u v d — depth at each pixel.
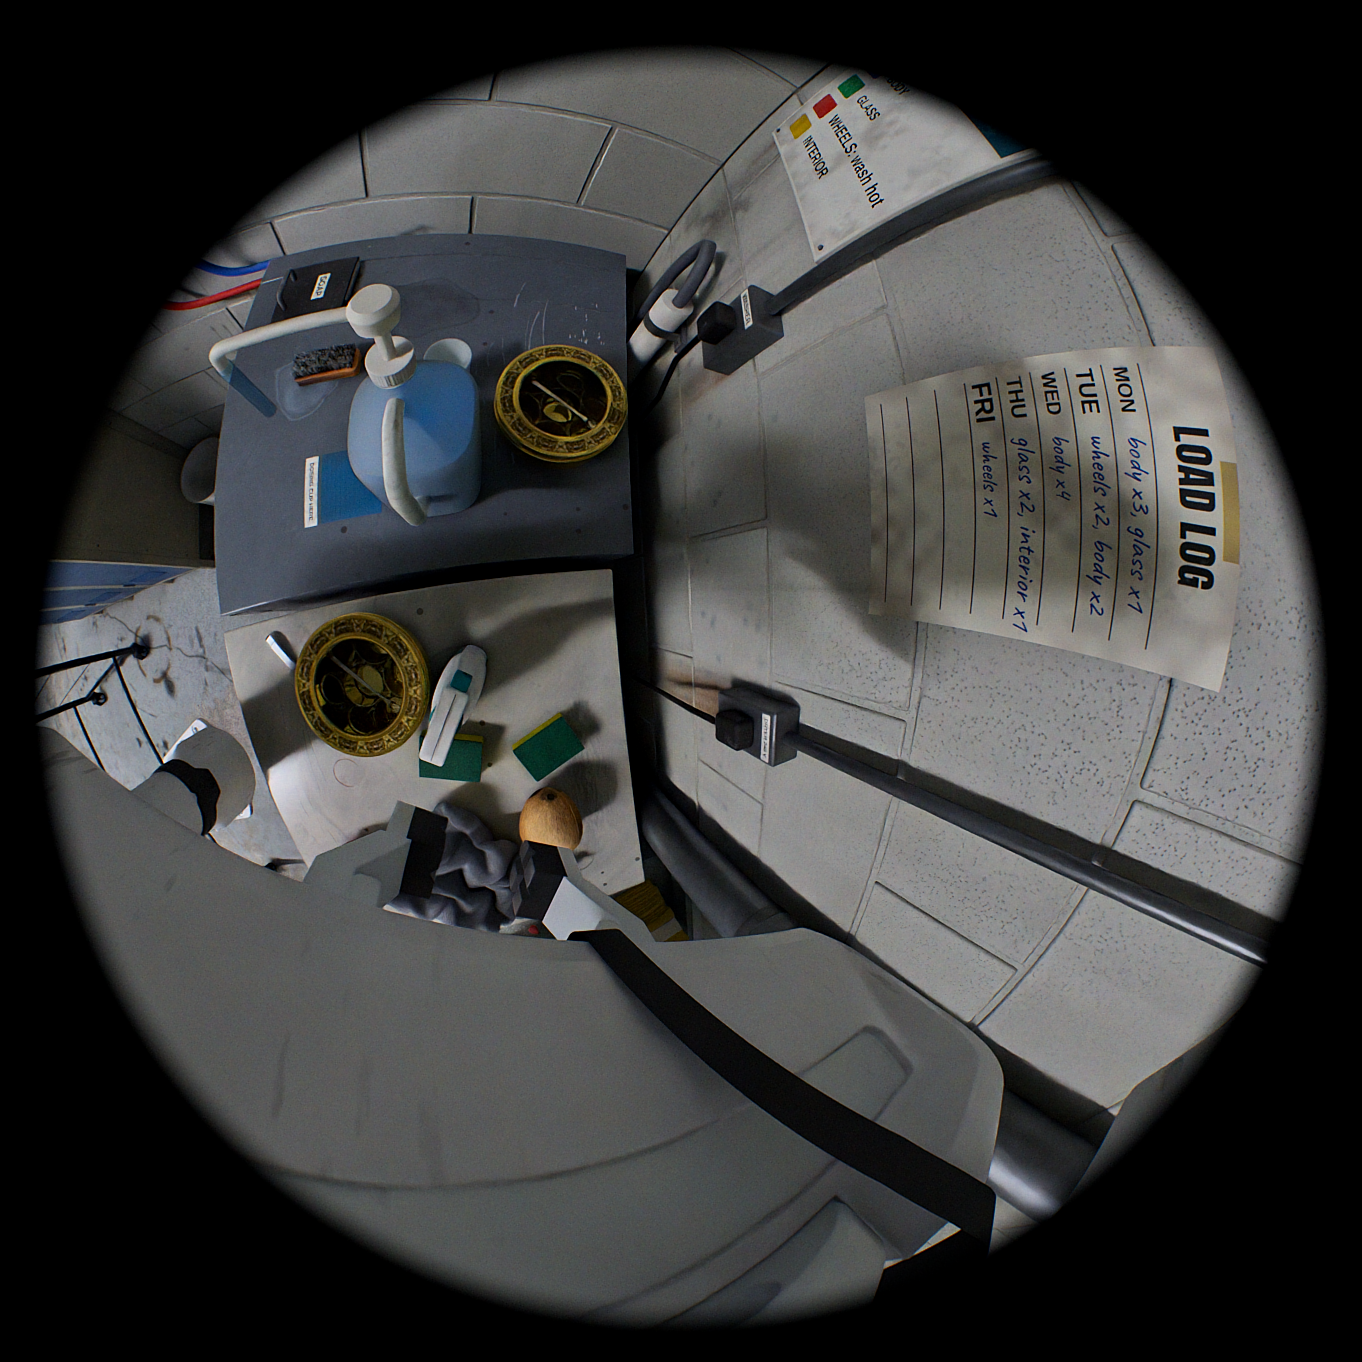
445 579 0.589
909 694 0.291
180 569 0.449
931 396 0.193
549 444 0.407
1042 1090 0.106
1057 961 0.149
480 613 0.480
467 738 0.486
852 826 0.370
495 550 0.469
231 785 0.263
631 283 0.534
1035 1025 0.147
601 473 0.515
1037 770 0.188
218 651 0.704
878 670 0.316
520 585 0.500
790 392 0.318
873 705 0.332
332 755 0.395
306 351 0.210
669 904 0.922
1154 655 0.103
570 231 0.342
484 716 0.515
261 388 0.190
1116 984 0.093
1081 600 0.145
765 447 0.382
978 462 0.183
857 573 0.315
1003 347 0.125
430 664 0.457
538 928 0.730
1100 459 0.104
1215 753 0.063
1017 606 0.189
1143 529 0.093
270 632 0.312
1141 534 0.096
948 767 0.261
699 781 0.699
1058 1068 0.105
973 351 0.146
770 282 0.271
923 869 0.286
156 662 0.498
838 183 0.122
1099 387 0.082
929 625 0.260
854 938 0.374
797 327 0.273
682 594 0.630
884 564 0.285
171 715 0.572
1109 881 0.114
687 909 0.849
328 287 0.171
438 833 0.070
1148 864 0.099
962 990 0.229
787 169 0.143
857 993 0.064
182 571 0.470
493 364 0.377
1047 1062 0.118
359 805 0.428
